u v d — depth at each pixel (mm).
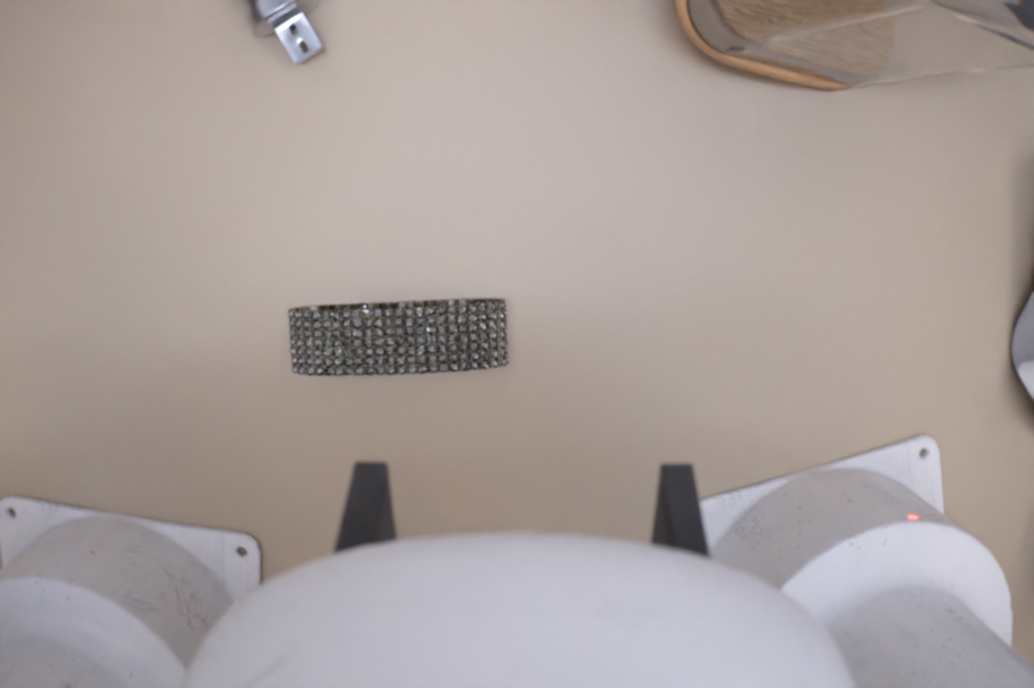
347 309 359
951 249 364
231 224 354
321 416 367
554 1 345
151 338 360
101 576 310
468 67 348
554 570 79
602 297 363
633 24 347
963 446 378
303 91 347
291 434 367
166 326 359
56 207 350
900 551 304
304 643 75
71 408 363
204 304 358
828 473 365
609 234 359
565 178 355
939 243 364
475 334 343
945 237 363
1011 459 380
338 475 370
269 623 80
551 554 82
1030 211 363
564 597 76
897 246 363
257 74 345
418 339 340
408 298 361
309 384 364
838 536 307
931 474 374
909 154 358
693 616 76
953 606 280
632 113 352
